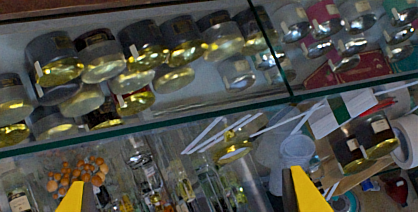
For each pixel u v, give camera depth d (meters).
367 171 2.633
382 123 2.323
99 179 1.758
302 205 0.226
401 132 2.457
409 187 4.142
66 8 1.830
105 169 1.786
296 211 0.229
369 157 2.331
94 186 1.818
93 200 0.242
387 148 2.316
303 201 0.227
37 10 1.795
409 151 2.381
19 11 1.775
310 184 0.234
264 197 2.995
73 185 0.240
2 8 1.762
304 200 0.228
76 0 1.843
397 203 4.074
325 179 2.559
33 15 1.805
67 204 0.233
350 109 2.128
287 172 0.241
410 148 2.373
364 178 2.642
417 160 2.384
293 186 0.237
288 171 0.241
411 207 4.100
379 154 2.334
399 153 2.450
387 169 4.128
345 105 2.135
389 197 4.067
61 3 1.825
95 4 1.860
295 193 0.233
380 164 2.602
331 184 2.547
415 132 2.373
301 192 0.231
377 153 2.321
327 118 2.161
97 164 1.781
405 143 2.464
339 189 2.702
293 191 0.235
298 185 0.234
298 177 0.237
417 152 2.372
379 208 4.018
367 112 2.247
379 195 4.047
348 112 2.130
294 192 0.235
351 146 2.383
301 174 0.238
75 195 0.236
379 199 4.038
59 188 1.785
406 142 2.465
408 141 2.373
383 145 2.304
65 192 1.762
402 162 2.424
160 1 1.956
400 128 2.390
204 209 3.333
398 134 2.455
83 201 0.236
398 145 2.338
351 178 2.671
